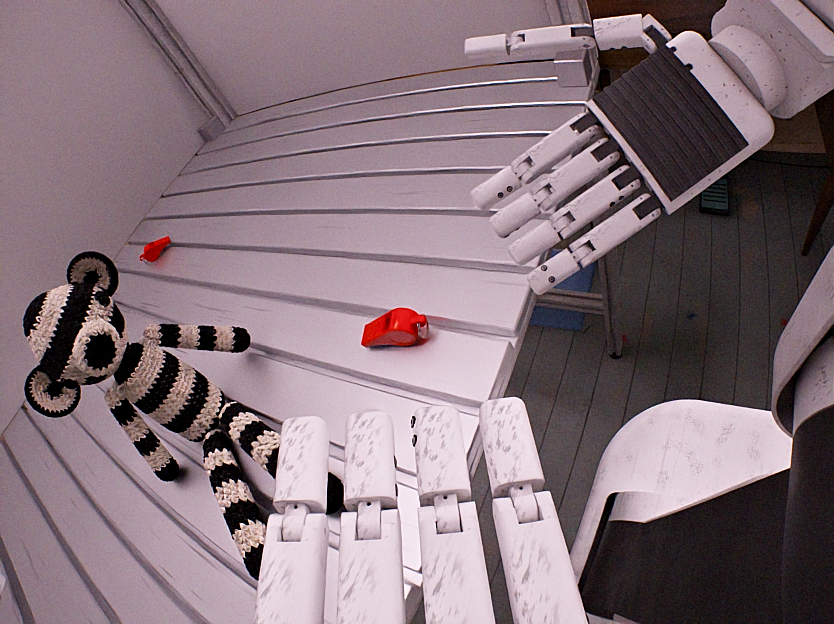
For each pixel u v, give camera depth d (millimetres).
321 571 101
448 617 84
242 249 548
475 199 267
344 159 557
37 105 554
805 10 147
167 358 346
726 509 224
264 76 742
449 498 114
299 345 399
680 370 950
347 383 355
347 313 399
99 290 301
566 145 246
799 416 158
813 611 115
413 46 592
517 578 91
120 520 363
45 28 547
